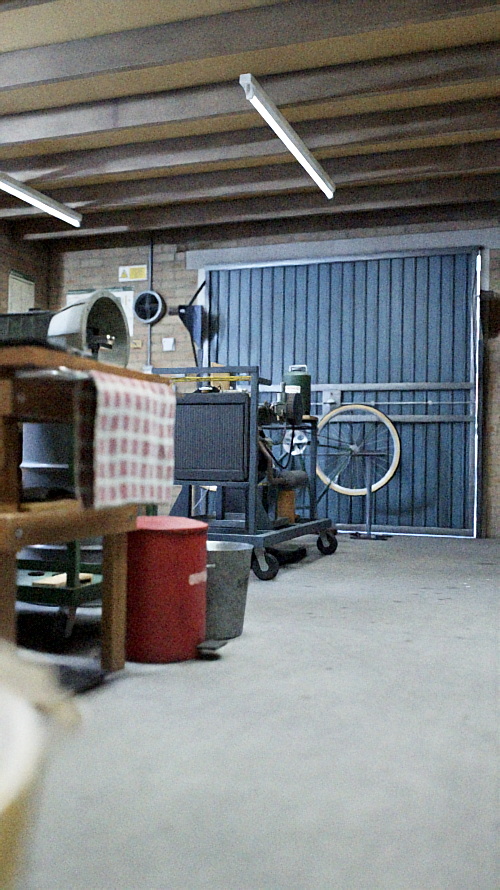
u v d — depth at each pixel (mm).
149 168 4998
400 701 1889
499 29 3633
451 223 6081
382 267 6236
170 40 3619
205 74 4104
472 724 1731
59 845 1166
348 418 6274
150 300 6876
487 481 5966
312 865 1120
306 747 1578
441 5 3222
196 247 6777
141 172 5535
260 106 3896
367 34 3694
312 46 3809
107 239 7063
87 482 1736
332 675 2106
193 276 6782
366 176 5141
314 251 6434
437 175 5504
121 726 1684
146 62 3658
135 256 6967
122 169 5048
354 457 6286
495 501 5946
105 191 5770
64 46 3803
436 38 3719
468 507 5995
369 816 1277
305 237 6461
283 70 4049
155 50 3643
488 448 5967
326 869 1110
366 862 1131
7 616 1681
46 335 2549
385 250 6244
